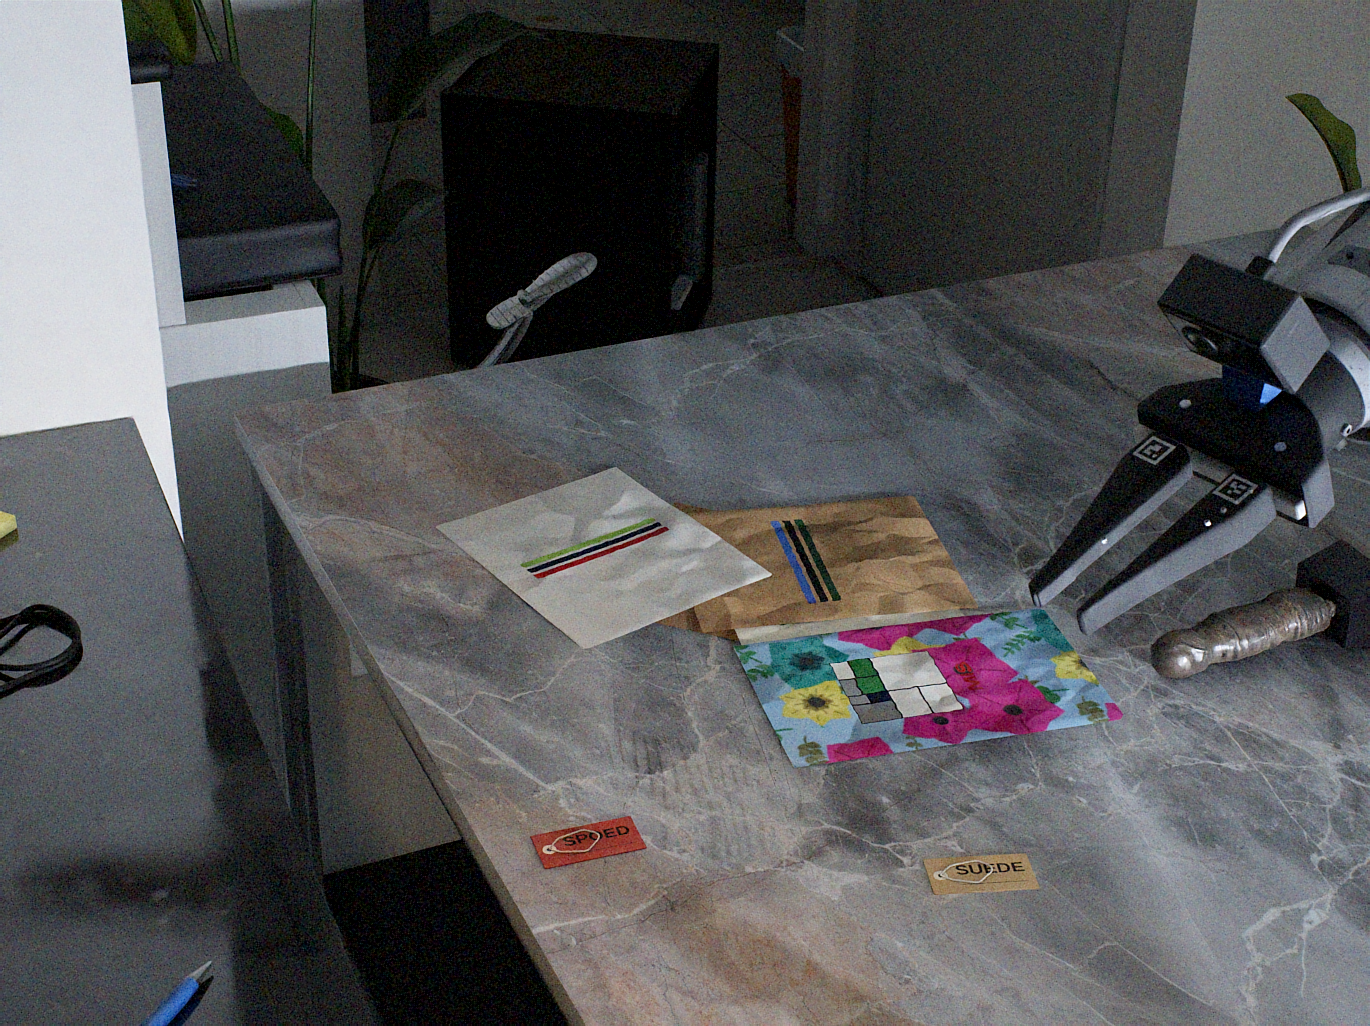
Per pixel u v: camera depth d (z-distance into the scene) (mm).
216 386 2161
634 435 2051
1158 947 1432
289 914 1164
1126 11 3335
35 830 1222
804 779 1584
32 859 1200
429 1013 2193
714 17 5951
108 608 1426
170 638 1397
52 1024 1088
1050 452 2039
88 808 1241
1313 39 3283
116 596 1439
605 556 1853
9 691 1341
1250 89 3281
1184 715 1666
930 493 1965
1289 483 1019
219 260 2163
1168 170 3311
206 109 2455
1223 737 1642
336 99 3932
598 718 1646
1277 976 1409
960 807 1559
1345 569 1751
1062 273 2411
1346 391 1050
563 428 2061
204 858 1204
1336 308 1048
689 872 1489
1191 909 1466
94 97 1538
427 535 1880
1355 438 1106
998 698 1679
